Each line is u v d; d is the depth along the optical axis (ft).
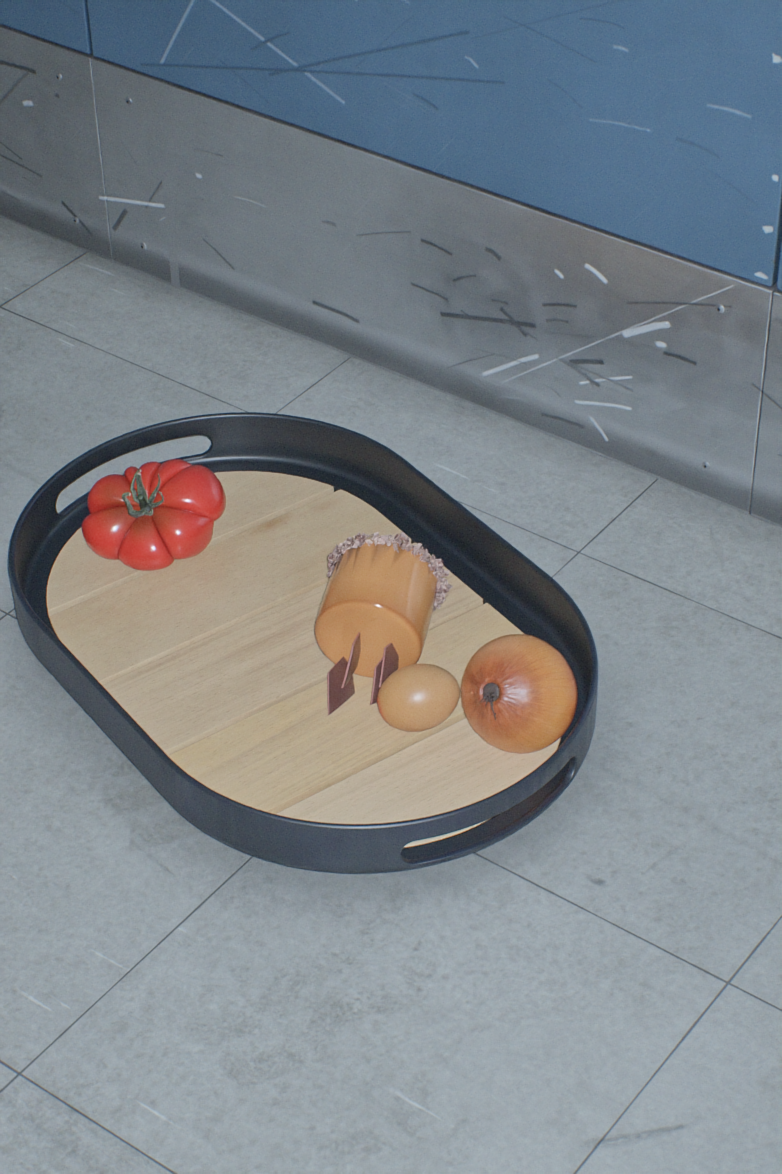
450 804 4.747
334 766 4.844
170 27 5.953
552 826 4.781
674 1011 4.384
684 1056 4.298
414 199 5.737
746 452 5.506
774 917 4.568
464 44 5.373
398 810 4.736
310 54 5.696
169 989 4.452
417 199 5.731
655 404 5.605
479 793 4.771
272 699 5.015
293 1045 4.337
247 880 4.676
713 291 5.304
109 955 4.524
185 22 5.909
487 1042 4.333
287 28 5.697
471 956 4.503
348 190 5.865
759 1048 4.309
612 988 4.432
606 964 4.480
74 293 6.484
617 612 5.326
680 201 5.227
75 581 5.354
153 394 6.075
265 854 4.615
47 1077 4.288
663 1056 4.299
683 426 5.586
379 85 5.609
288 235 6.095
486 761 4.846
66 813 4.840
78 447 5.891
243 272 6.287
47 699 5.126
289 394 6.063
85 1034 4.368
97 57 6.209
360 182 5.823
